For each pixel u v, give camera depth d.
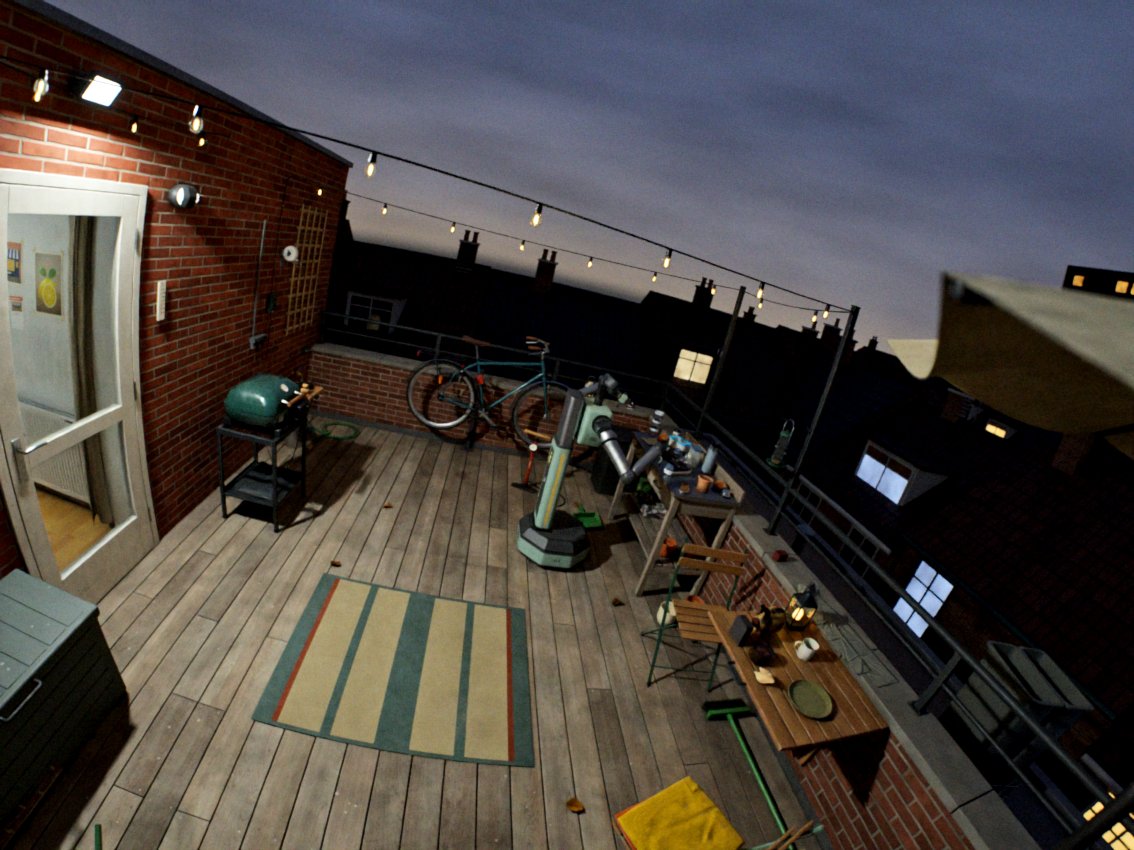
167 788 1.052
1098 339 0.178
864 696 1.495
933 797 1.022
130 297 1.705
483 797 1.499
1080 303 0.209
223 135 2.076
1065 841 0.383
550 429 4.941
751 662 1.663
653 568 3.035
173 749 1.203
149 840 0.854
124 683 1.297
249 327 3.068
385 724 1.712
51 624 0.994
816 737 1.286
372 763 1.512
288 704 1.632
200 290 2.331
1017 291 0.224
